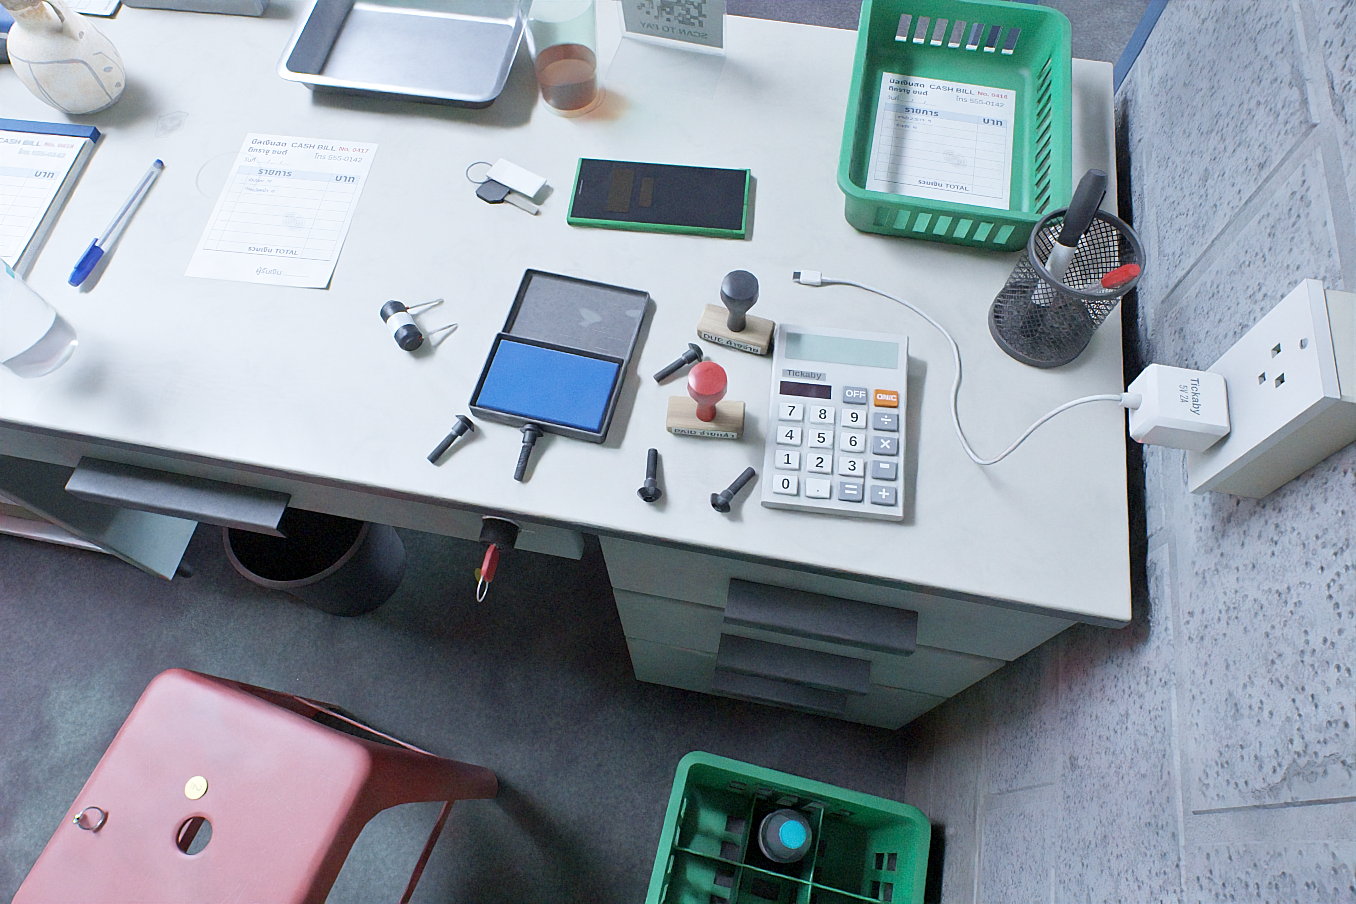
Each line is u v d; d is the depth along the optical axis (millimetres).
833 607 710
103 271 730
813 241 739
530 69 831
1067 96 728
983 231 739
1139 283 744
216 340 699
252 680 1334
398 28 852
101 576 1407
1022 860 781
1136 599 647
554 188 766
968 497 636
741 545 621
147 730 858
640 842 1232
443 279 724
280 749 850
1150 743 592
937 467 647
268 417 669
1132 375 726
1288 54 566
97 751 1290
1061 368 683
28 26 738
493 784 1245
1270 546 497
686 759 1033
